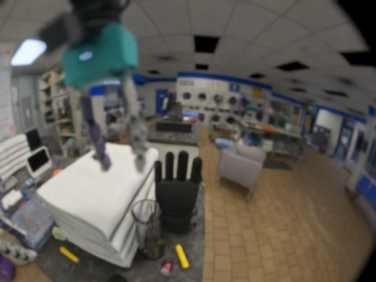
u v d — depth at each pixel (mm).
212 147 4039
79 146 2565
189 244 353
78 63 92
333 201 1194
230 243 1214
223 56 2813
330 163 2878
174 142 1274
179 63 4161
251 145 3520
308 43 664
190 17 1221
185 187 328
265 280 654
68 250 268
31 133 2423
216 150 3822
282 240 1041
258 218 1490
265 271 755
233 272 866
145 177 371
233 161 1840
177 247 333
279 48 1337
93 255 282
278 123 3712
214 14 1041
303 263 589
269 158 3360
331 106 2828
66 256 246
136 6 924
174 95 1506
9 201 318
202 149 3864
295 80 2613
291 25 568
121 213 234
